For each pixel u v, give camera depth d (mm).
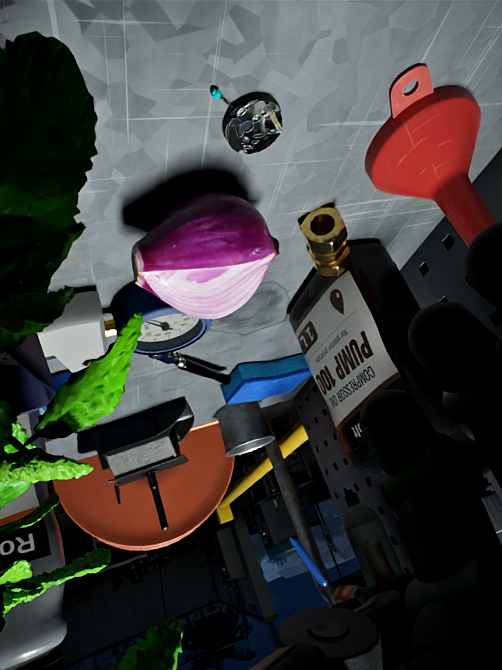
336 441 637
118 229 248
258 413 643
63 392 90
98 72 169
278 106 206
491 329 347
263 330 448
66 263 258
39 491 300
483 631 65
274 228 299
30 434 311
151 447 522
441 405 295
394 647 80
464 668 61
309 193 279
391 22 193
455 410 88
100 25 155
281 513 5857
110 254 265
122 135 196
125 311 293
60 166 67
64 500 737
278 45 184
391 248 385
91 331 283
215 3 161
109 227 244
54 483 744
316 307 370
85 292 282
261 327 440
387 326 317
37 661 261
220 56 180
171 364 444
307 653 71
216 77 187
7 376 123
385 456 97
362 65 207
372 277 333
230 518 2233
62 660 275
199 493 792
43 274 81
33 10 144
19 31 148
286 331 472
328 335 361
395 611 87
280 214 288
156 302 288
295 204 284
